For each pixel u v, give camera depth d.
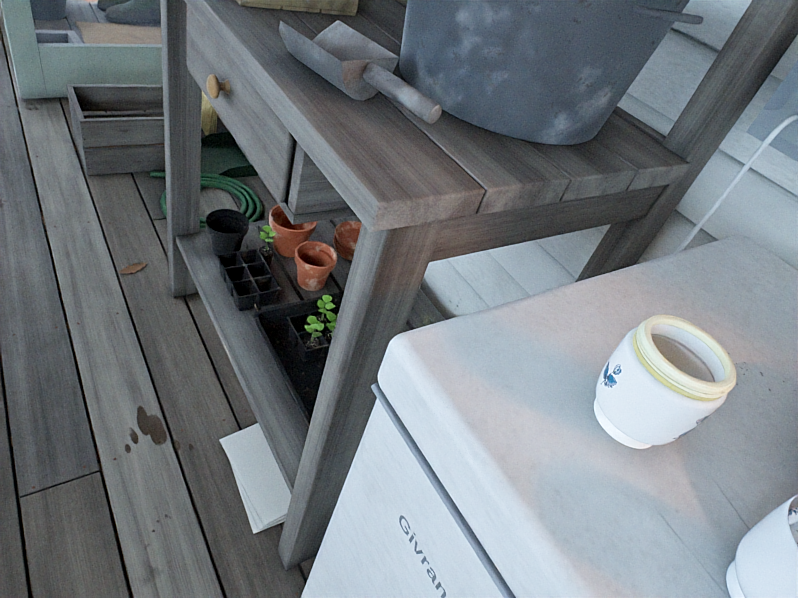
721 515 0.332
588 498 0.317
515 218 0.608
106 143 1.743
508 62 0.569
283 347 1.156
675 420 0.317
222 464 1.159
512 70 0.574
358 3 0.908
